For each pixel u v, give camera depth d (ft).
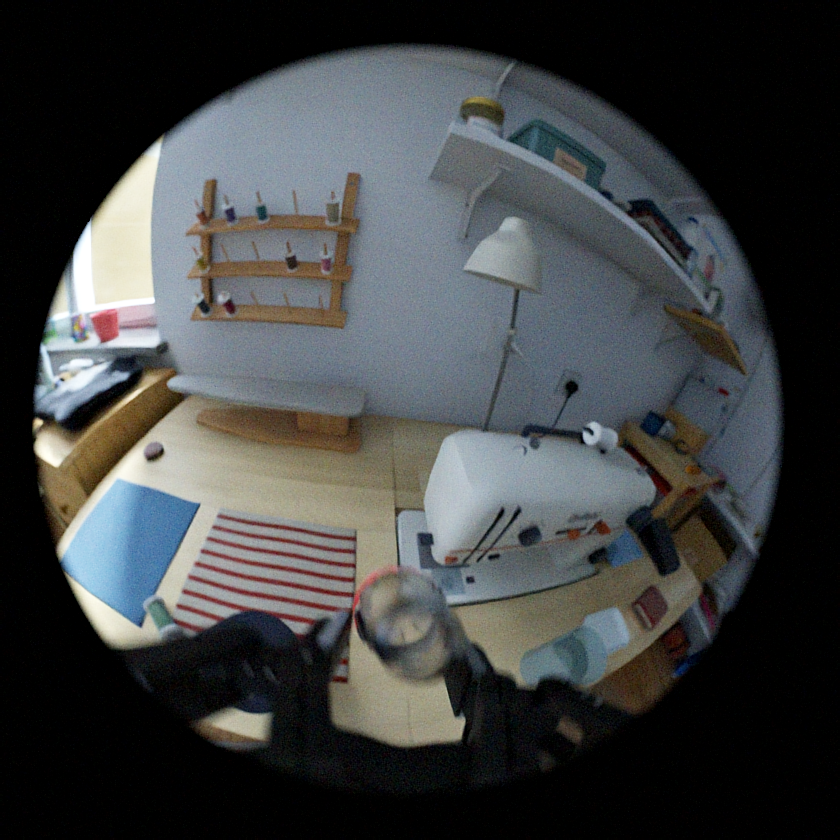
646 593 0.843
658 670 1.515
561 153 0.679
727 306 1.532
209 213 1.031
